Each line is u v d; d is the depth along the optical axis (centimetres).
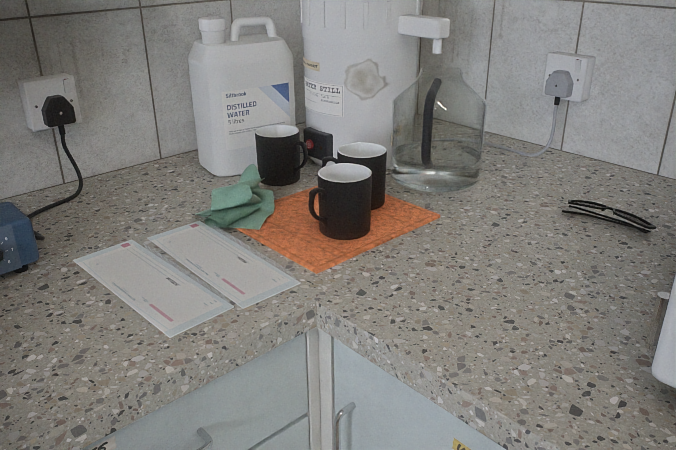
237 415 79.6
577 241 93.9
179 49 124.3
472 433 67.8
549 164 124.3
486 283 83.1
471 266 87.3
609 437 57.9
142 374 66.7
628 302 78.6
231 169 118.6
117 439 67.8
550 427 59.1
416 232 97.1
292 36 142.1
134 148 124.4
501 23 133.2
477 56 140.1
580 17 120.3
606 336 72.1
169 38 122.2
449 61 146.2
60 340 72.4
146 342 71.9
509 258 89.3
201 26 111.2
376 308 77.8
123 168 124.2
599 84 121.4
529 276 84.6
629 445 57.0
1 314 77.4
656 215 102.0
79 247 93.6
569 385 64.5
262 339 75.1
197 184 116.2
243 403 79.6
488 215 102.6
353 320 75.5
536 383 64.8
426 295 80.5
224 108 113.4
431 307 77.9
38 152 112.1
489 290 81.5
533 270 86.1
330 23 110.2
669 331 56.7
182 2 121.6
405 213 102.6
